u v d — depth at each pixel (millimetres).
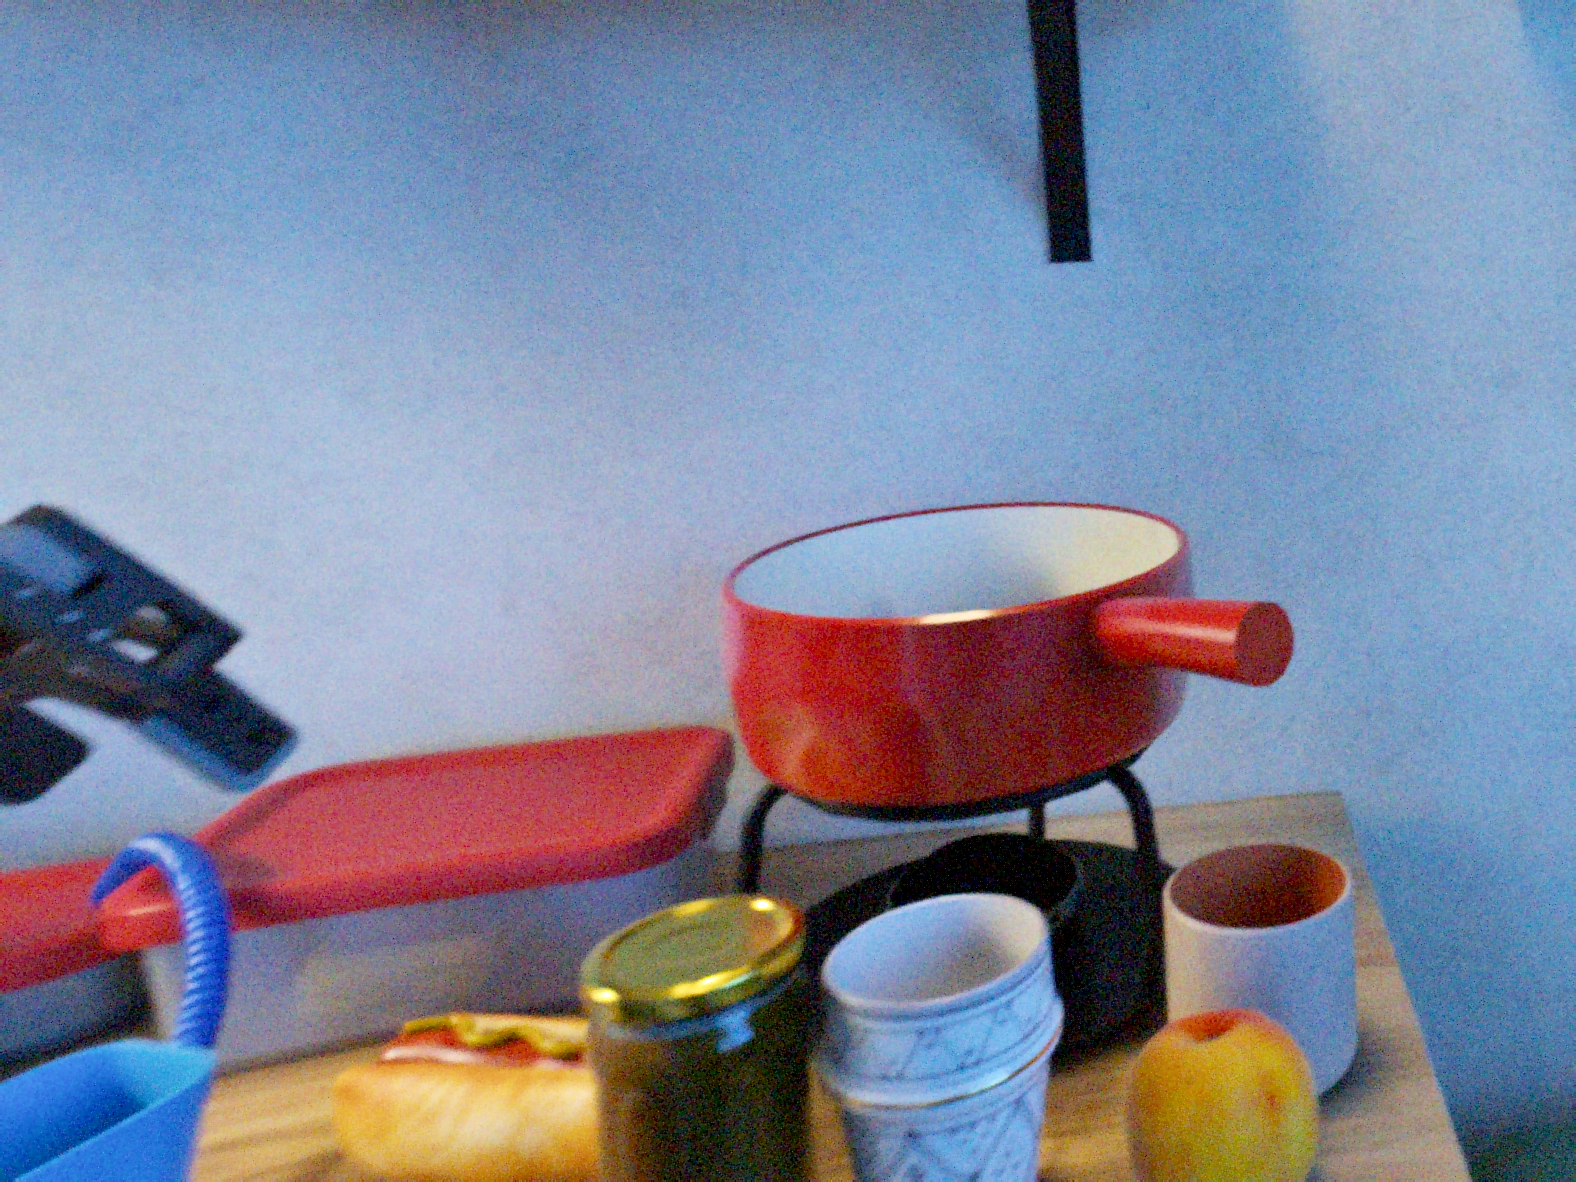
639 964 531
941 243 875
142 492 840
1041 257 884
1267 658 597
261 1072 713
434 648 870
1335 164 899
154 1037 753
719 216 858
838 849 890
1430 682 952
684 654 888
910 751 634
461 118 834
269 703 863
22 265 820
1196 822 903
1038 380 893
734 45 847
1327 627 938
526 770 816
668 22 841
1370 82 895
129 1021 770
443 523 861
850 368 878
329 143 828
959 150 870
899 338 880
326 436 847
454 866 704
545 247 848
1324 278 908
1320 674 941
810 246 866
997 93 868
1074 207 871
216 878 687
